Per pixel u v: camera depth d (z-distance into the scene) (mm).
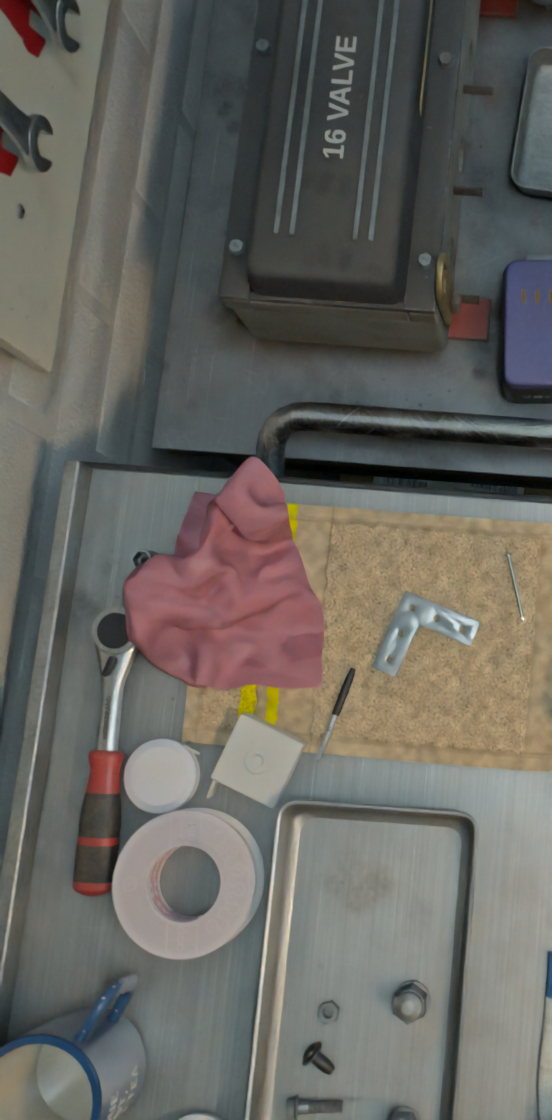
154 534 918
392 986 848
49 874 874
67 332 984
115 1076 787
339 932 854
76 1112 839
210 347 1118
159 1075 849
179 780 873
